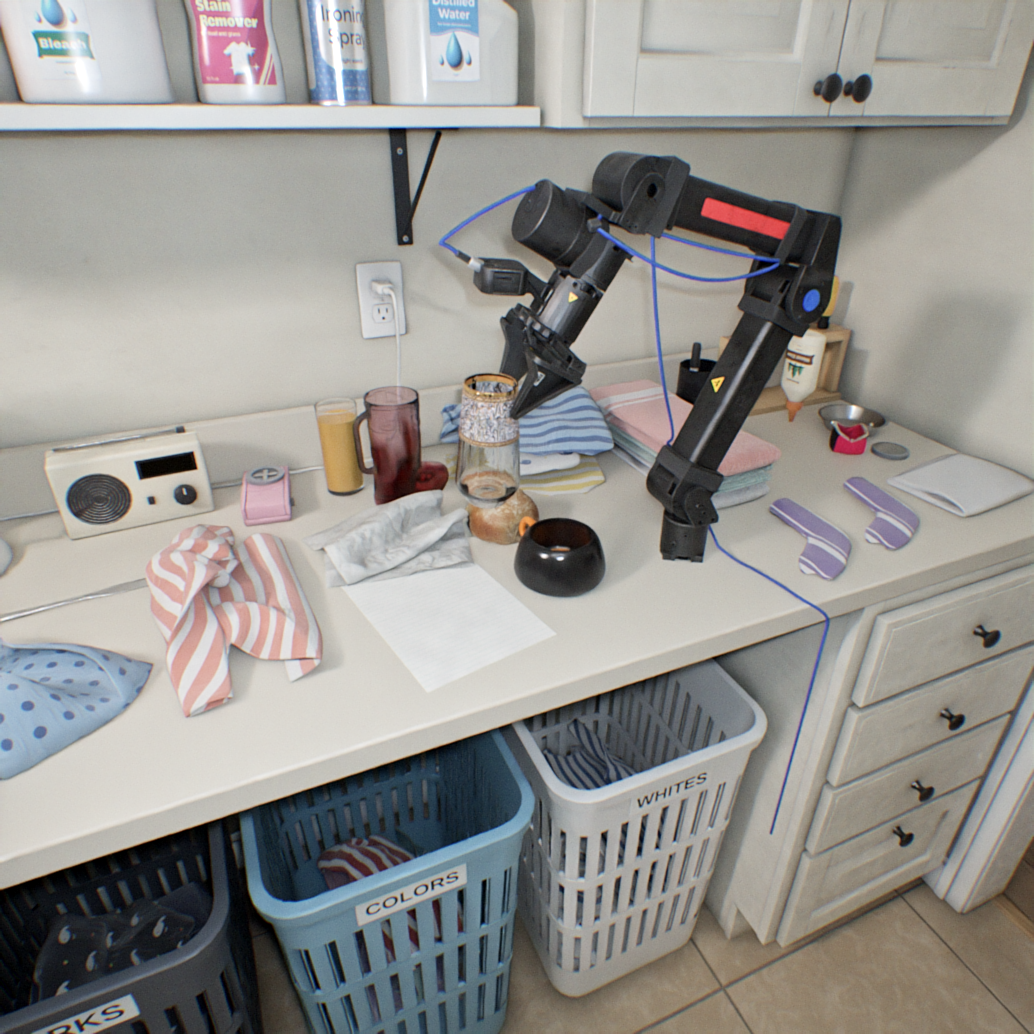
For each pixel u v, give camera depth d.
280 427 1.156
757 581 0.934
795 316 0.828
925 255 1.287
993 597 1.039
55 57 0.672
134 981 0.807
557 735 1.808
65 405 1.035
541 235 0.682
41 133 0.888
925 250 1.286
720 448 0.899
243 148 0.981
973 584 1.034
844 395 1.514
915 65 0.968
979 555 1.005
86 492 0.980
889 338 1.388
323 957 0.953
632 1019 1.321
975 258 1.207
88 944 1.080
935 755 1.210
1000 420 1.223
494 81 0.836
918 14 0.935
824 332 1.422
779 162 1.333
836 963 1.410
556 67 0.814
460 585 0.920
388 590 0.909
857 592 0.922
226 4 0.729
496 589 0.913
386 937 1.185
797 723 1.127
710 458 0.900
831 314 1.425
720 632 0.846
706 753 1.091
